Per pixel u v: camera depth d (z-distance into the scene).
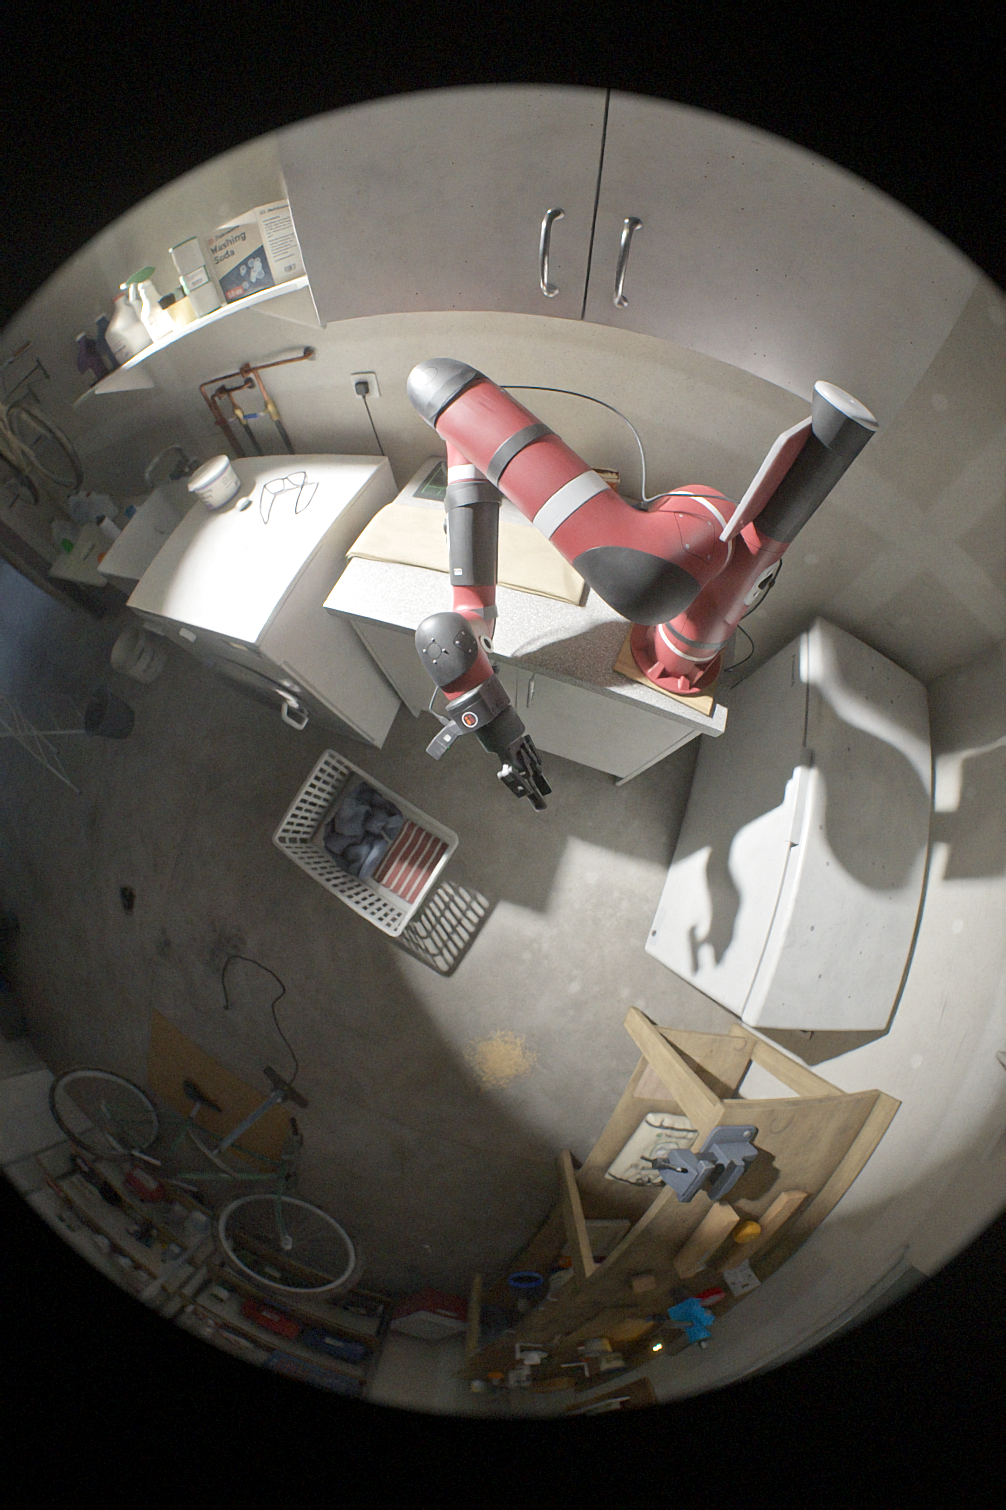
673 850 1.584
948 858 0.704
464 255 0.235
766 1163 0.497
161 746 1.649
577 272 0.244
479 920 1.504
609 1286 0.367
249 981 1.383
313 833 1.553
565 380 0.640
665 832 1.603
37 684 1.754
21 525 0.996
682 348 0.473
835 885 0.724
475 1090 1.305
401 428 0.877
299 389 0.739
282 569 0.778
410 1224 1.025
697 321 0.265
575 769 1.664
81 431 0.677
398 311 0.334
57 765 1.589
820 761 0.799
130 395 0.597
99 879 1.433
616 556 0.409
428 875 1.535
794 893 0.725
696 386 0.547
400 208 0.145
